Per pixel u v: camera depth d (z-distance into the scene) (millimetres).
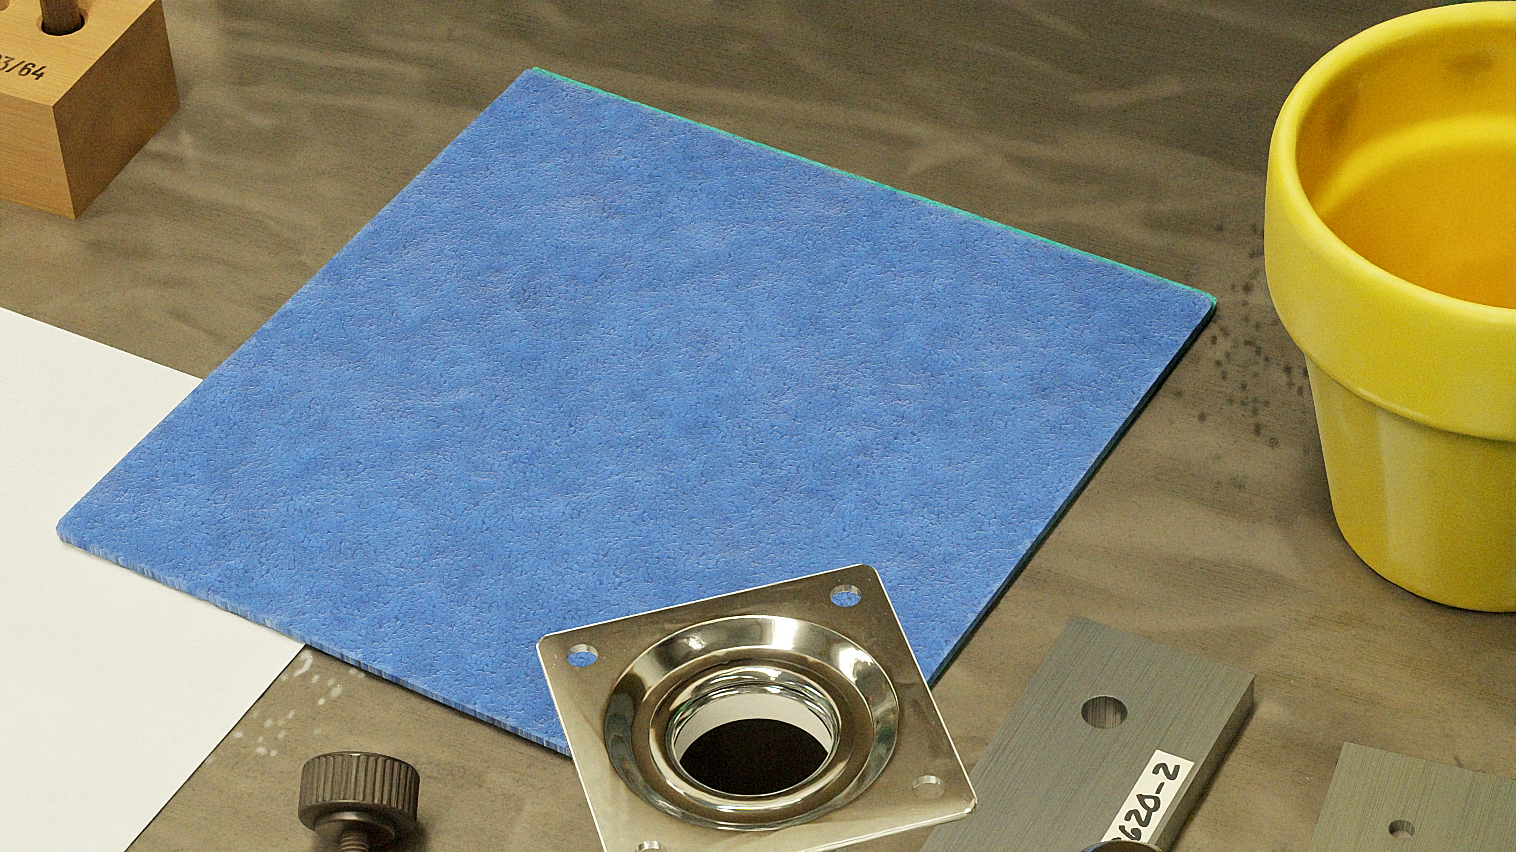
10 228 897
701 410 833
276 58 943
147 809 755
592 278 868
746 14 949
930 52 934
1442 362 716
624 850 610
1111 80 923
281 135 920
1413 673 770
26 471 831
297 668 784
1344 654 775
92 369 856
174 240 891
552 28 948
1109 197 889
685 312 858
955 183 895
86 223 897
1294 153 745
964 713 767
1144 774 739
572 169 898
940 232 875
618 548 801
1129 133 907
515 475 819
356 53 943
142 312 872
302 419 834
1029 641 781
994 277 863
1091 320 850
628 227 881
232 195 903
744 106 921
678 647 646
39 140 885
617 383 840
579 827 748
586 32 946
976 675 775
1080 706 754
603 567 797
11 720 775
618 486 815
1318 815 742
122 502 817
